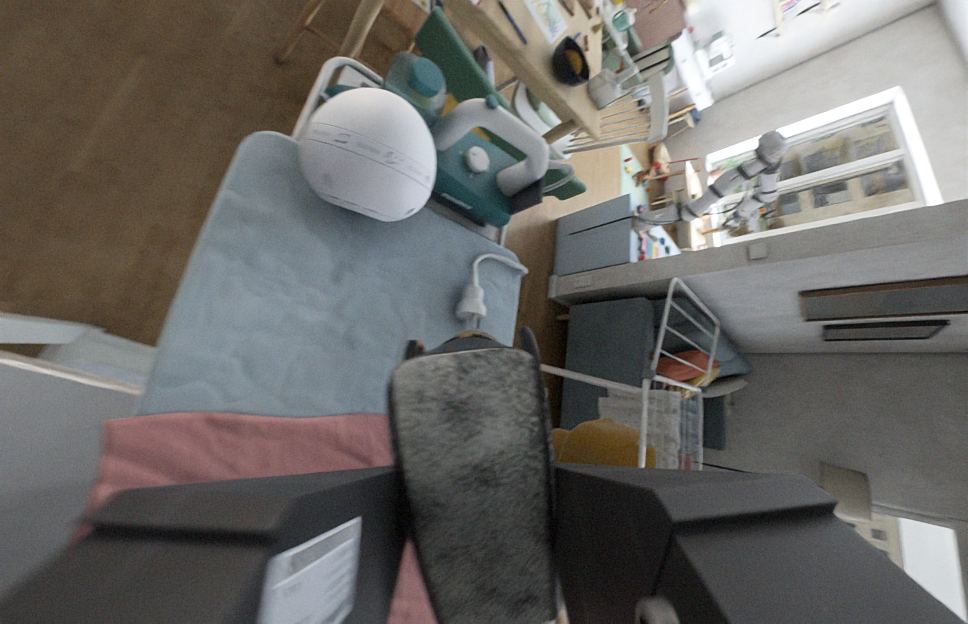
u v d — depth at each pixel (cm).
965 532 173.3
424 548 9.0
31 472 20.7
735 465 265.6
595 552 5.9
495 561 9.1
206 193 86.2
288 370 26.6
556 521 9.0
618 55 154.6
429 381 9.1
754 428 263.0
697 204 143.8
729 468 251.2
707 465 263.9
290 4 105.7
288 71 104.2
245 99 94.6
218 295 23.6
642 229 169.9
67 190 66.4
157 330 76.4
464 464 8.8
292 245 27.8
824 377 236.5
